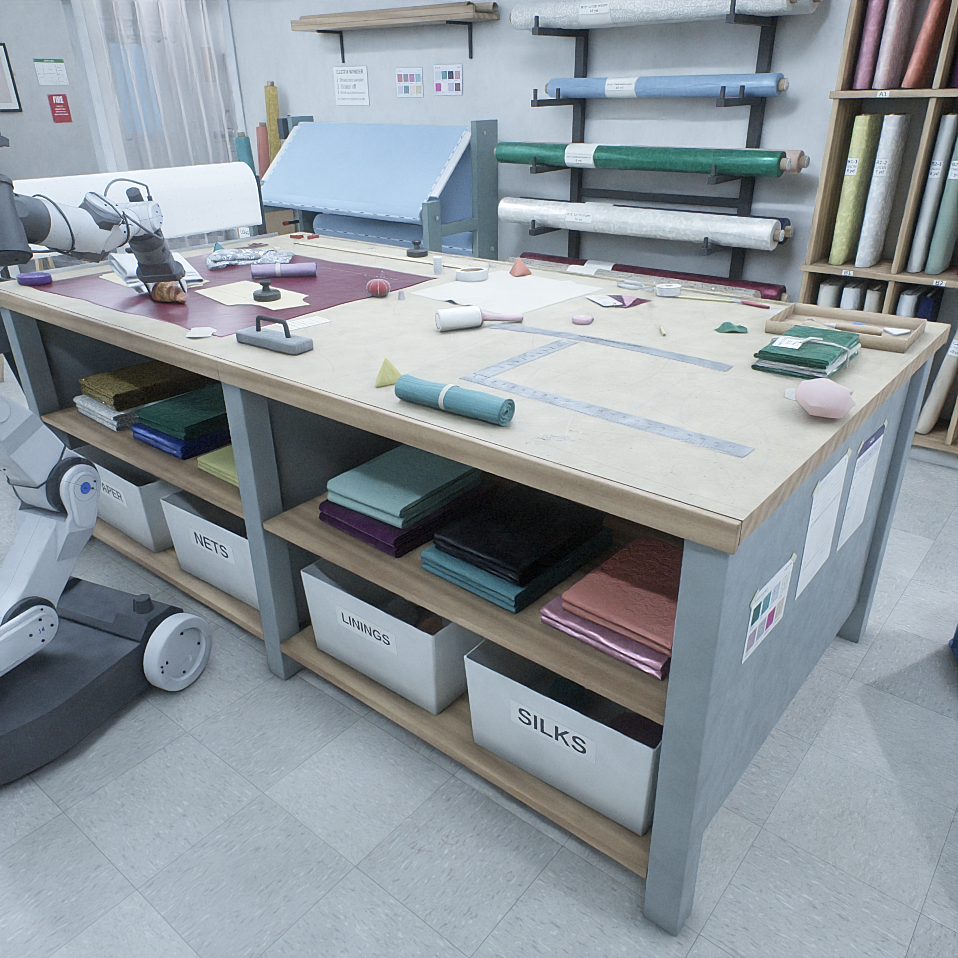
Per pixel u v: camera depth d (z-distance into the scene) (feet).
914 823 5.664
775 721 5.917
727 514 3.613
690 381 5.219
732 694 4.754
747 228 11.130
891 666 7.156
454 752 5.762
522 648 4.907
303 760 6.249
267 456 6.238
